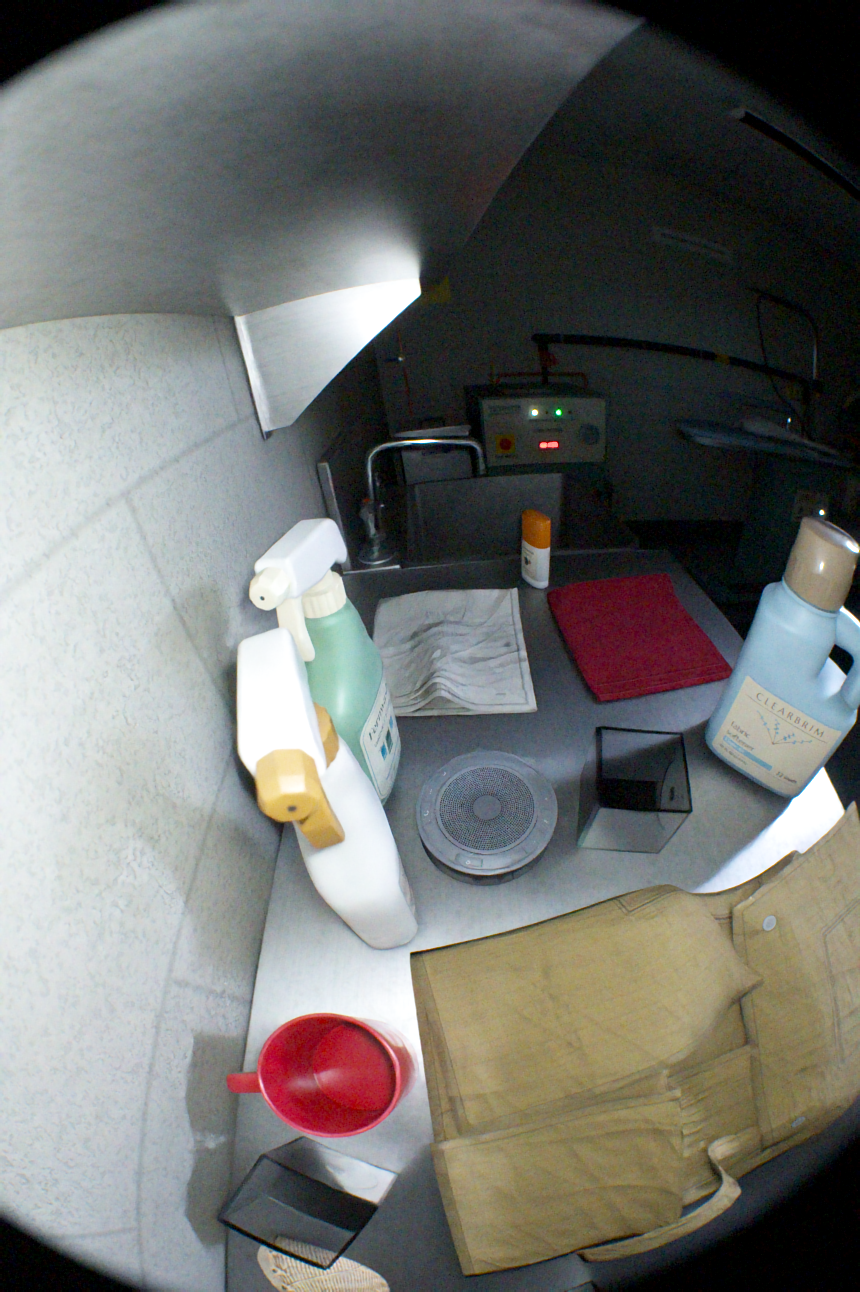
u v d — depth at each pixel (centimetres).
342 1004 25.0
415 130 5.4
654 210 105.0
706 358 152.5
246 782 33.3
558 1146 12.5
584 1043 17.4
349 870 20.3
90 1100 8.3
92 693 17.9
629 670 45.4
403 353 184.8
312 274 23.3
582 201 113.7
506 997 23.1
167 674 24.6
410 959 27.1
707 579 190.7
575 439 154.4
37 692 14.3
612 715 41.7
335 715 29.9
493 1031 21.3
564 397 143.2
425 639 54.0
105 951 14.4
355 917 21.0
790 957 14.0
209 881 25.3
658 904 22.5
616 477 217.3
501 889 30.6
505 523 111.3
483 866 29.5
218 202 8.1
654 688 42.6
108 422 18.6
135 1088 11.4
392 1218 9.4
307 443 59.1
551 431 153.6
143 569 22.7
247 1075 15.4
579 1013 19.3
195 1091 15.3
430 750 43.0
